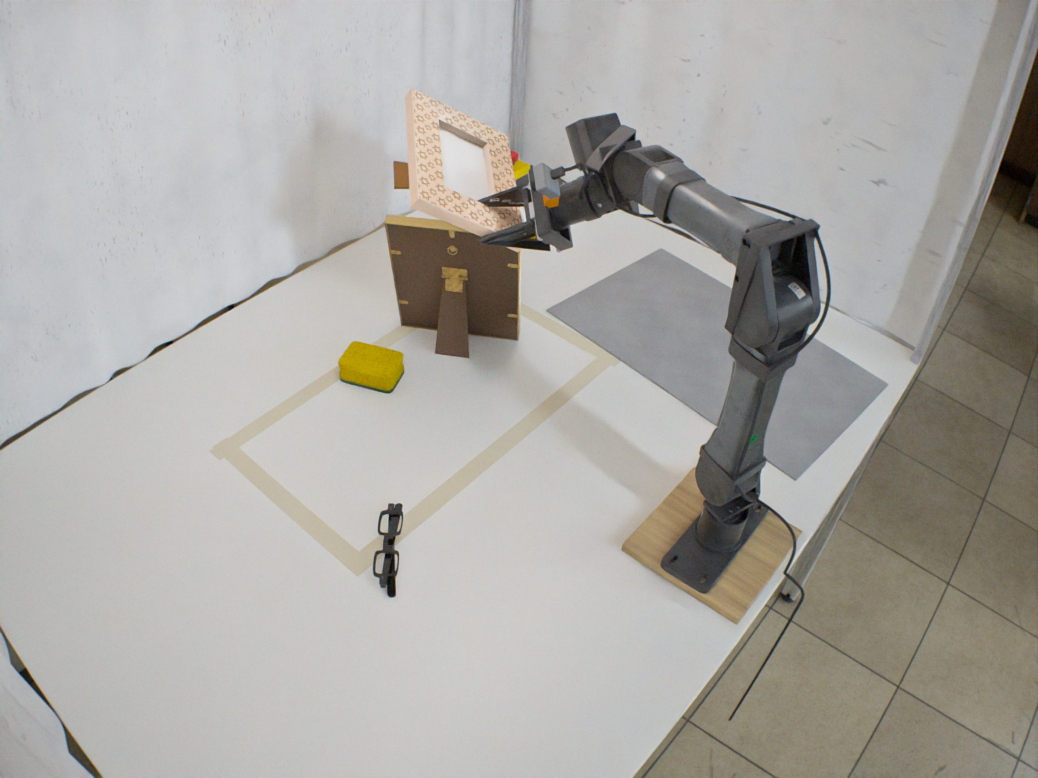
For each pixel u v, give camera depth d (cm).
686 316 148.6
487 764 86.1
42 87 95.6
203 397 127.3
